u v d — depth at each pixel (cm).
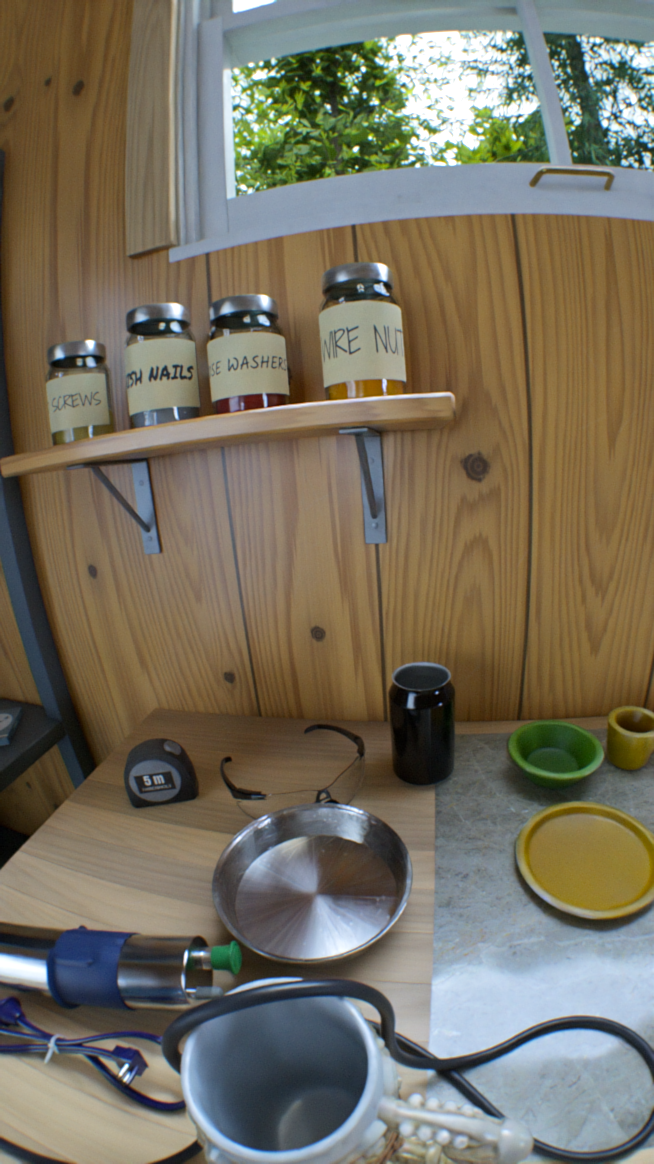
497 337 41.3
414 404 30.9
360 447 38.9
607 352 39.6
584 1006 19.7
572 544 45.9
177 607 56.3
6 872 31.6
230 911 28.2
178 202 41.6
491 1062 17.6
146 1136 13.5
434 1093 16.3
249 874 32.6
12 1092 14.1
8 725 57.9
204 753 51.1
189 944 22.1
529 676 51.0
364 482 43.3
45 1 32.0
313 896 30.3
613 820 34.0
